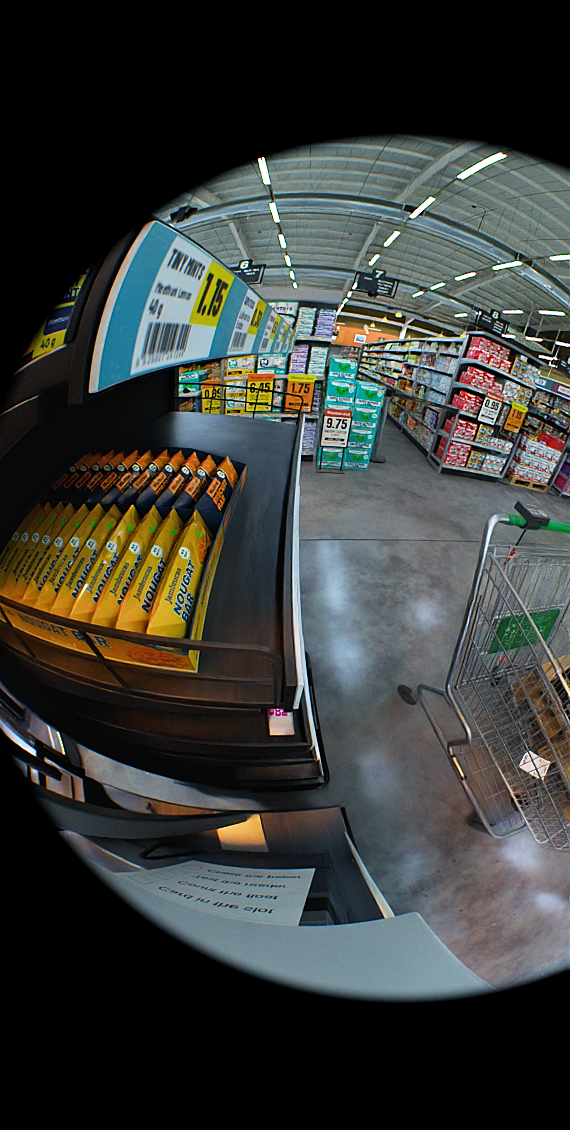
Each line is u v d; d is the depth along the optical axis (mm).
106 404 175
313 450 2905
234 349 106
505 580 639
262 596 201
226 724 252
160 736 172
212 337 70
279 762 338
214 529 209
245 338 116
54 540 82
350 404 2472
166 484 191
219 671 142
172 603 126
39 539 71
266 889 57
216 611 172
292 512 241
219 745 208
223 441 368
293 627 161
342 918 101
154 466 199
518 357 2604
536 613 842
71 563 93
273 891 56
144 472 183
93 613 92
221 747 216
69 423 106
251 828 285
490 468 3741
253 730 264
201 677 105
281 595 182
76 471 129
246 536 240
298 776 733
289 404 2369
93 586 95
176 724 215
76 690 81
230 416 467
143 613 114
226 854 215
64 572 84
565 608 905
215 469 256
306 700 300
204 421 407
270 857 245
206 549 182
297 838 303
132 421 266
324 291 1610
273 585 213
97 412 160
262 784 673
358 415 2582
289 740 276
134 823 57
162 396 344
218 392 2121
